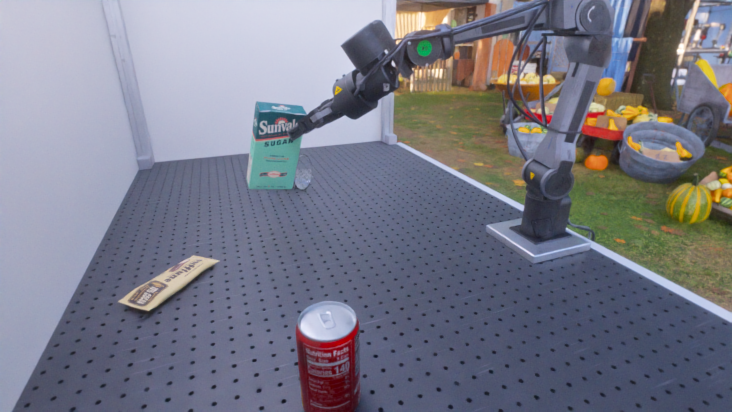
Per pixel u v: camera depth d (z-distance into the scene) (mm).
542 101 730
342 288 653
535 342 535
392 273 695
